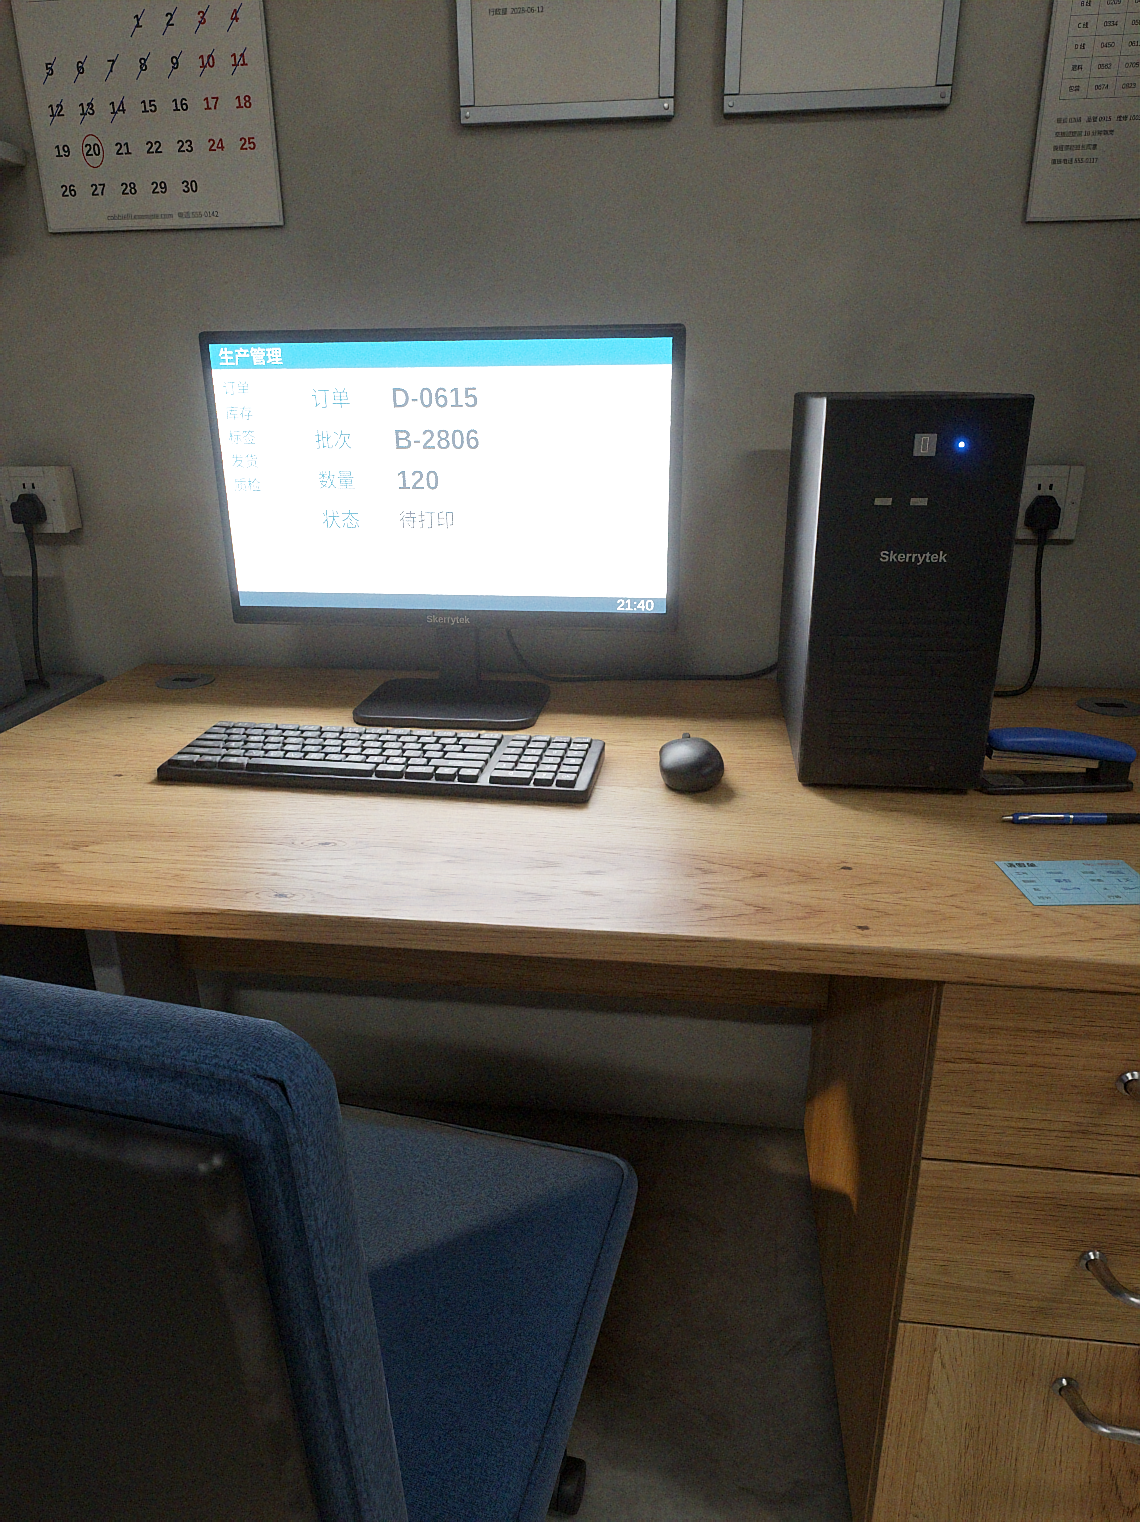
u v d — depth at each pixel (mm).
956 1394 874
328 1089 351
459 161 1210
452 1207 857
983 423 861
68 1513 439
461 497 1164
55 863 857
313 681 1381
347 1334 386
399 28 1172
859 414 871
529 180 1208
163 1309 353
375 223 1245
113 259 1299
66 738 1164
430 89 1189
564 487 1145
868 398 866
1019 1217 804
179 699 1306
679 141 1174
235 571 1229
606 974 1378
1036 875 818
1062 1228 802
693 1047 1590
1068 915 758
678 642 1375
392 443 1153
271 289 1287
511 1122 1637
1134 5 1073
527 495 1153
